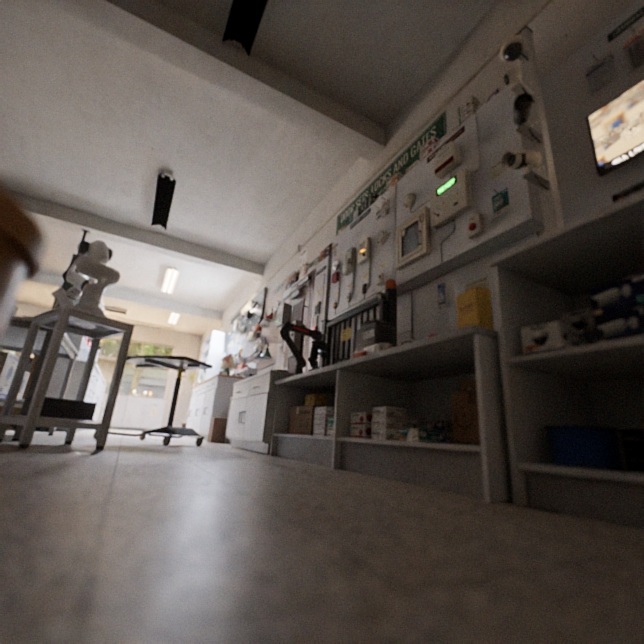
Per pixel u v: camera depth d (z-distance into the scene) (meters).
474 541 0.588
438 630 0.294
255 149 3.585
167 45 2.452
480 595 0.371
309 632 0.276
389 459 1.512
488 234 1.755
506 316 1.210
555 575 0.451
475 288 1.366
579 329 1.228
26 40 2.698
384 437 1.596
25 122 3.451
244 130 3.369
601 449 0.953
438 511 0.837
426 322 2.189
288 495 0.905
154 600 0.308
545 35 1.883
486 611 0.335
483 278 1.875
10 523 0.496
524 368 1.187
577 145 1.573
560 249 1.132
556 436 1.029
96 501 0.674
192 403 6.343
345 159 3.632
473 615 0.325
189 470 1.288
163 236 5.303
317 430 2.234
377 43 2.555
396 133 3.040
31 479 0.860
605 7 1.623
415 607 0.332
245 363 5.631
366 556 0.469
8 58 2.843
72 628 0.257
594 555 0.558
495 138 1.844
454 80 2.487
